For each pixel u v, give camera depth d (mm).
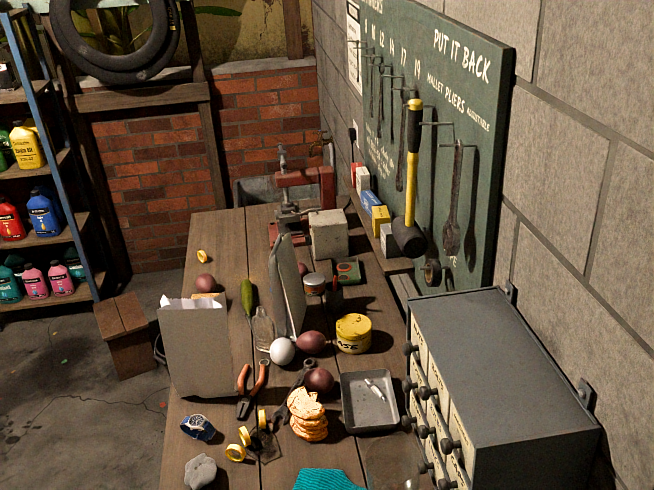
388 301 1646
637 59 527
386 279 1852
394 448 1205
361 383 1369
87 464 2266
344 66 2133
